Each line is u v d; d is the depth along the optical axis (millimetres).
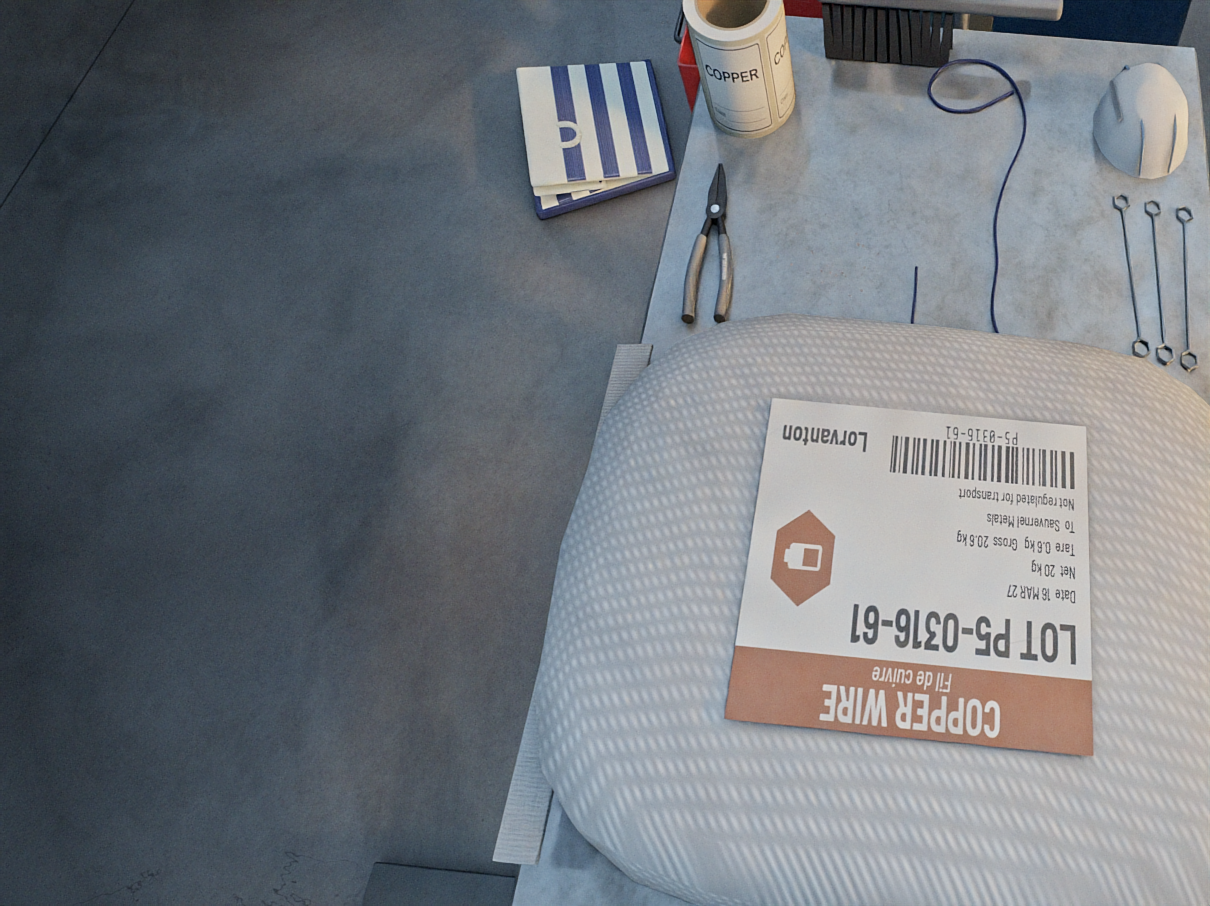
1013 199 787
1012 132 821
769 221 772
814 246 761
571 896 545
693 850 454
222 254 1601
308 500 1400
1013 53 865
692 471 530
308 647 1301
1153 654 486
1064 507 516
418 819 1204
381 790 1219
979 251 761
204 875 1171
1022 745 459
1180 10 1333
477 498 1406
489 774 1230
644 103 1732
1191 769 466
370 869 1177
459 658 1298
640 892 547
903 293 742
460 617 1324
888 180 794
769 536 506
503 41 1844
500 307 1561
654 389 569
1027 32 1390
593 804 465
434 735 1251
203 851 1183
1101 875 448
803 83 844
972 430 537
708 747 464
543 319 1552
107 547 1362
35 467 1417
